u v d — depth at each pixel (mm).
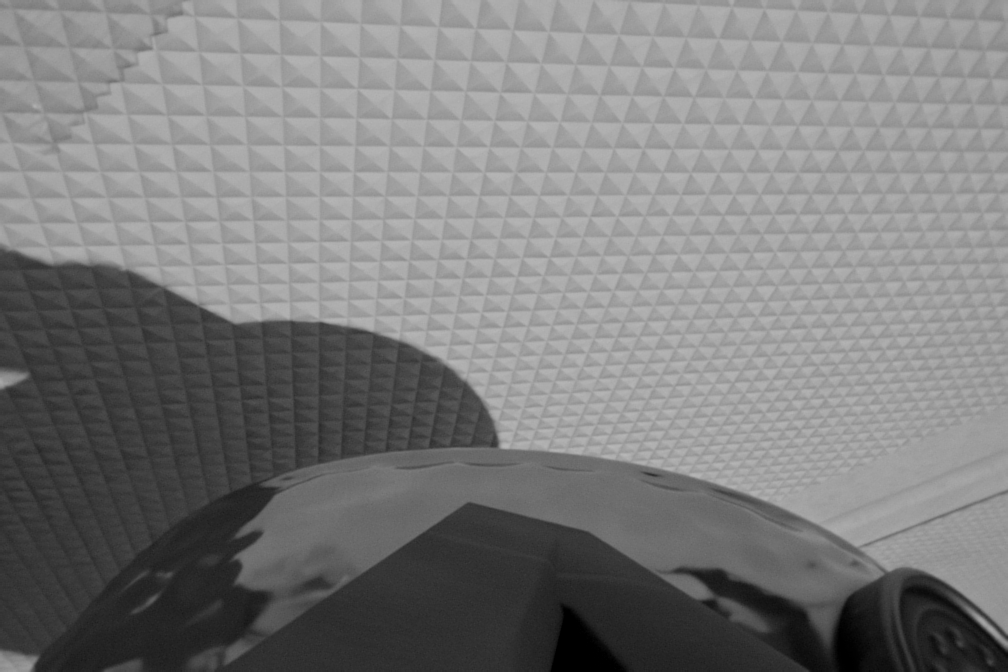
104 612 78
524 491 75
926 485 252
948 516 267
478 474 77
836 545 81
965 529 280
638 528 71
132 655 68
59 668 74
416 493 75
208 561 74
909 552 289
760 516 79
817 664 63
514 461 80
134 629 71
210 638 65
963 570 319
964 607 75
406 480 78
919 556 294
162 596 73
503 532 56
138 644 69
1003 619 400
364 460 84
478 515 60
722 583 67
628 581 52
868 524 263
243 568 71
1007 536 294
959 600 75
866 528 265
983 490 257
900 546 282
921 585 73
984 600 363
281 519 77
